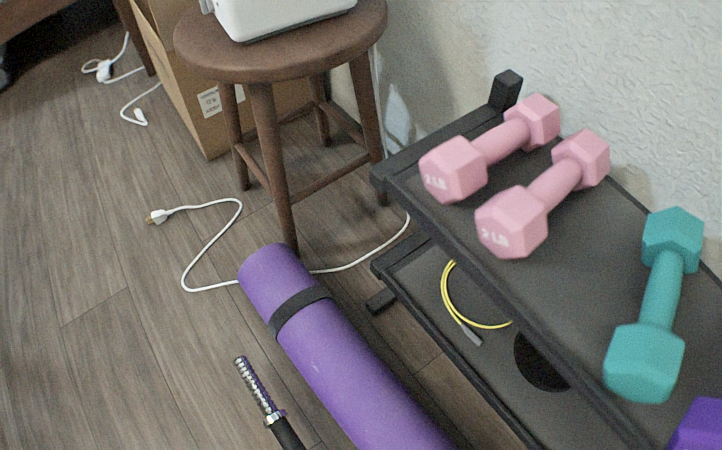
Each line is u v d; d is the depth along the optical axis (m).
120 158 0.927
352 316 0.677
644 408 0.245
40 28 1.552
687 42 0.274
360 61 0.534
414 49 0.636
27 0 0.999
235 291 0.709
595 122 0.418
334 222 0.793
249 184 0.840
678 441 0.200
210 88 0.768
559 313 0.299
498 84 0.423
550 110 0.370
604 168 0.347
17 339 0.637
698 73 0.279
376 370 0.524
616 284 0.310
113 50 1.278
